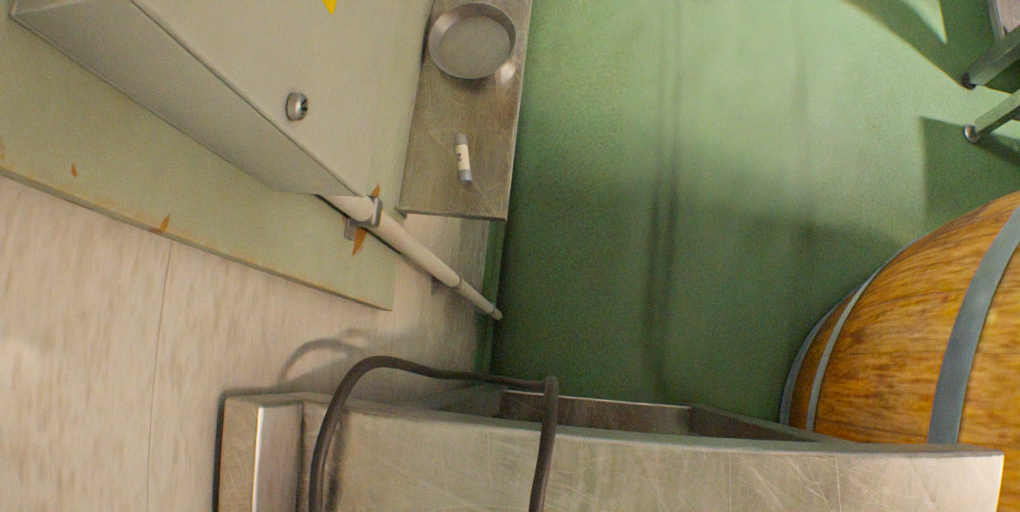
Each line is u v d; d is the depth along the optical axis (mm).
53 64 138
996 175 1189
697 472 300
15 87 125
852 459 295
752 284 1198
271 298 327
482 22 530
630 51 1283
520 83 508
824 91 1244
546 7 1310
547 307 1218
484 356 1206
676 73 1269
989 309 504
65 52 140
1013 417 423
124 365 203
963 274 576
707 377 1179
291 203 314
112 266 194
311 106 218
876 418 642
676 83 1266
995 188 1185
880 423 630
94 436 185
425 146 518
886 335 681
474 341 1096
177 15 131
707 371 1180
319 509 296
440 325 793
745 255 1207
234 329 289
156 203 200
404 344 623
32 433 153
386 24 287
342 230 392
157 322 224
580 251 1230
